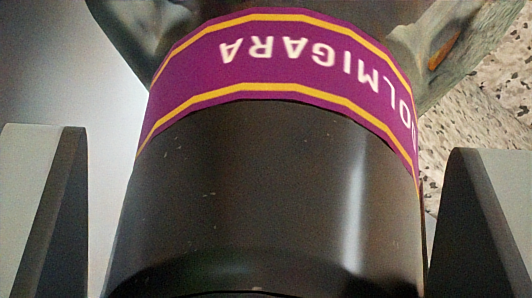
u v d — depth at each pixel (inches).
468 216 3.67
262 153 4.16
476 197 3.57
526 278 3.15
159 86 4.95
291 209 3.94
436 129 14.26
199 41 4.88
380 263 3.96
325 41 4.75
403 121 4.80
